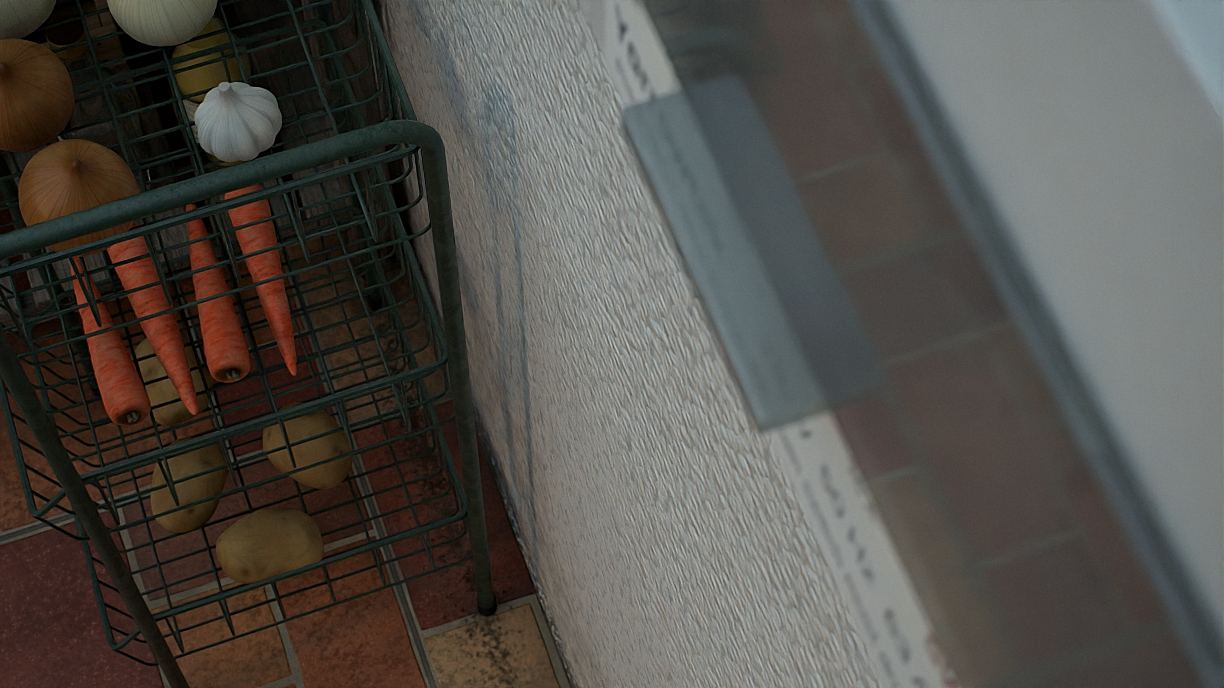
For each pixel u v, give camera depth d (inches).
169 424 73.71
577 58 40.10
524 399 63.82
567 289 49.66
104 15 74.99
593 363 49.34
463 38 53.21
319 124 79.49
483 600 74.56
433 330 61.19
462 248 67.15
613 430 49.54
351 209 74.45
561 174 45.66
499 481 77.27
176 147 85.01
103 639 75.20
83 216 46.46
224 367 62.28
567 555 65.50
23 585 76.13
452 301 55.13
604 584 59.35
